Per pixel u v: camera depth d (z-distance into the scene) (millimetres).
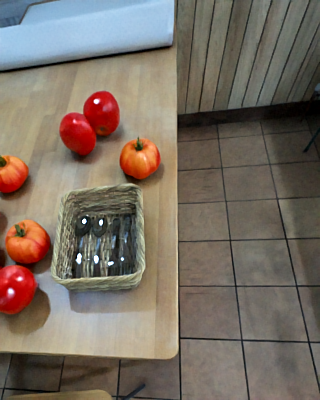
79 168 696
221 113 1713
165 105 752
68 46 883
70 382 1209
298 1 1233
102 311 515
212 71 1510
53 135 771
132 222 585
